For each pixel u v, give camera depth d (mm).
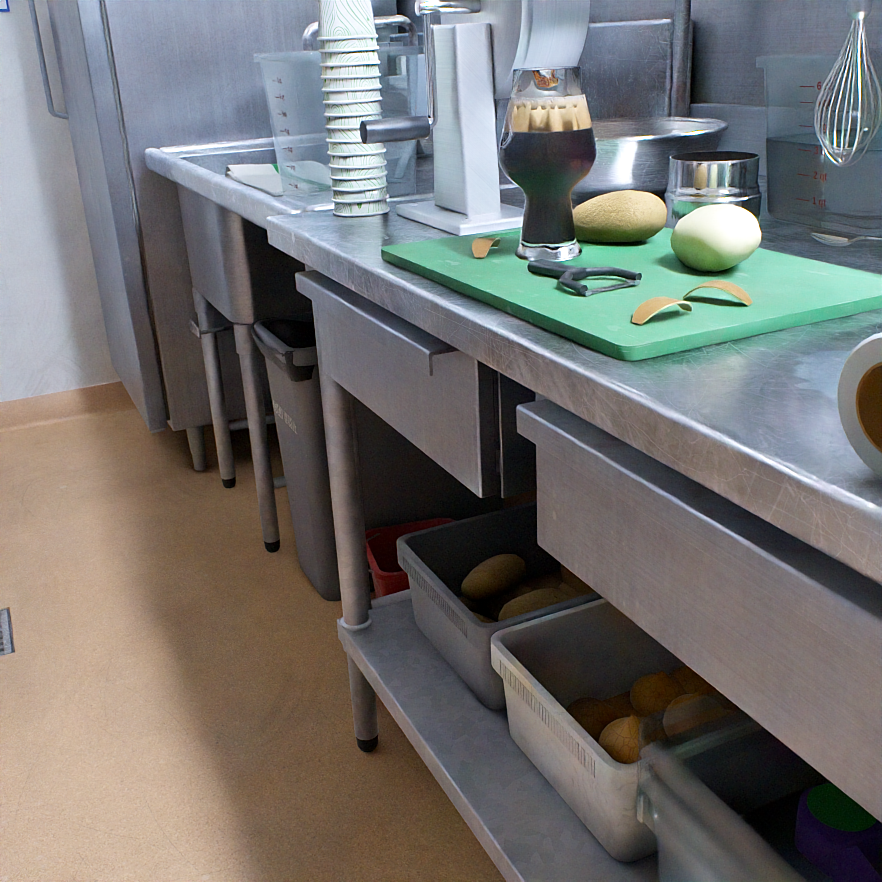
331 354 1343
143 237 2542
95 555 2416
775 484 551
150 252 2561
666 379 683
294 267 2167
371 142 1205
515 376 807
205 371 2724
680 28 1546
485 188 1244
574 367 723
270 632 2064
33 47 2931
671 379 682
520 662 1320
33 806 1620
